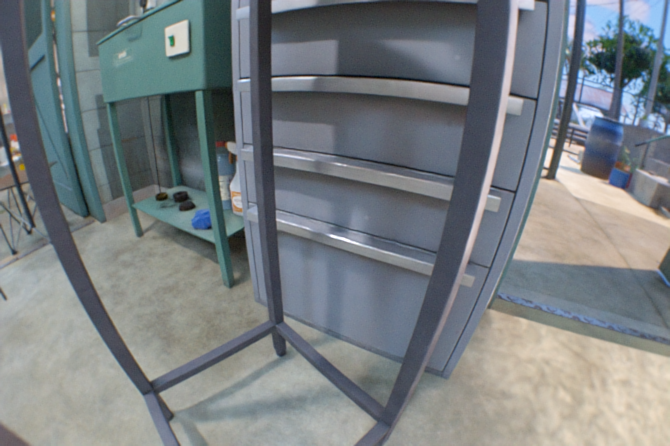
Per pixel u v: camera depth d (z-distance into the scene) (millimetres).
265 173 448
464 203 216
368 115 453
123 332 688
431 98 364
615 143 2412
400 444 473
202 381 591
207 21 530
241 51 512
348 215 558
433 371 620
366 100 444
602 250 1146
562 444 403
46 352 562
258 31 340
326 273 653
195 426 487
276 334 627
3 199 1630
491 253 443
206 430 483
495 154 199
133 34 644
